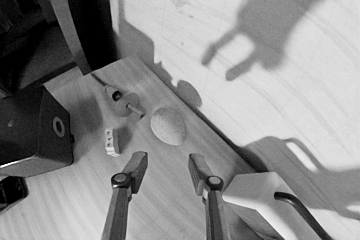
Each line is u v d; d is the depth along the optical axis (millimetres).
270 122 160
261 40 122
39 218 77
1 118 76
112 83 279
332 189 89
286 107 131
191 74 247
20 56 1011
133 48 390
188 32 198
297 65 101
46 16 1360
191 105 302
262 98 155
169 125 186
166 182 176
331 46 65
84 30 961
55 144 116
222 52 172
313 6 63
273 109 148
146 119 243
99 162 170
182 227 131
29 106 103
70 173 143
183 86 288
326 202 98
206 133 249
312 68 89
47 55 1141
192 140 234
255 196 105
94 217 113
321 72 82
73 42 282
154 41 283
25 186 96
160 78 352
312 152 114
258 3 102
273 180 110
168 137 185
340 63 63
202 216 146
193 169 75
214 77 207
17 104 97
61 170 140
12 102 95
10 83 713
